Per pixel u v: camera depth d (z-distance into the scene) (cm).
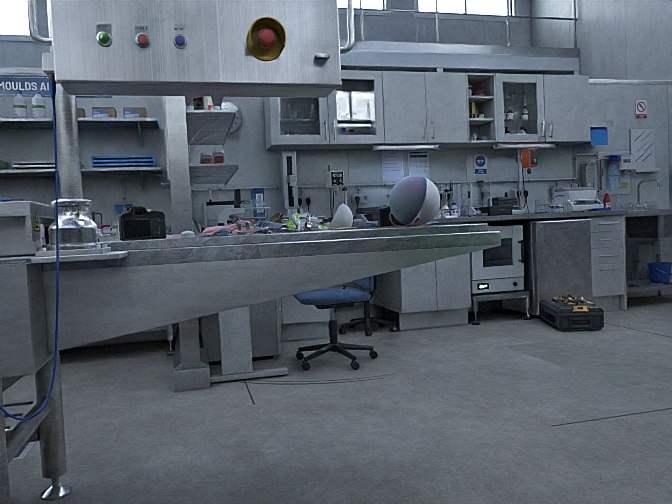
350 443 229.3
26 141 452.7
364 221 451.9
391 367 349.2
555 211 520.8
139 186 474.5
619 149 587.5
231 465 213.2
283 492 189.1
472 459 208.2
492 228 487.0
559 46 944.0
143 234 155.9
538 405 264.9
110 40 116.0
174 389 316.8
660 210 527.6
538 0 991.0
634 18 787.2
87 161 464.1
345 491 187.7
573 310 431.4
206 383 320.9
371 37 944.0
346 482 194.3
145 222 156.2
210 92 129.8
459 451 216.0
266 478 200.5
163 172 478.8
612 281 510.4
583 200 532.9
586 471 193.9
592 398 271.3
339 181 464.7
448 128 505.6
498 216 476.1
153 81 119.1
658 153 599.4
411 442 227.3
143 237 155.9
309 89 131.4
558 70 891.0
